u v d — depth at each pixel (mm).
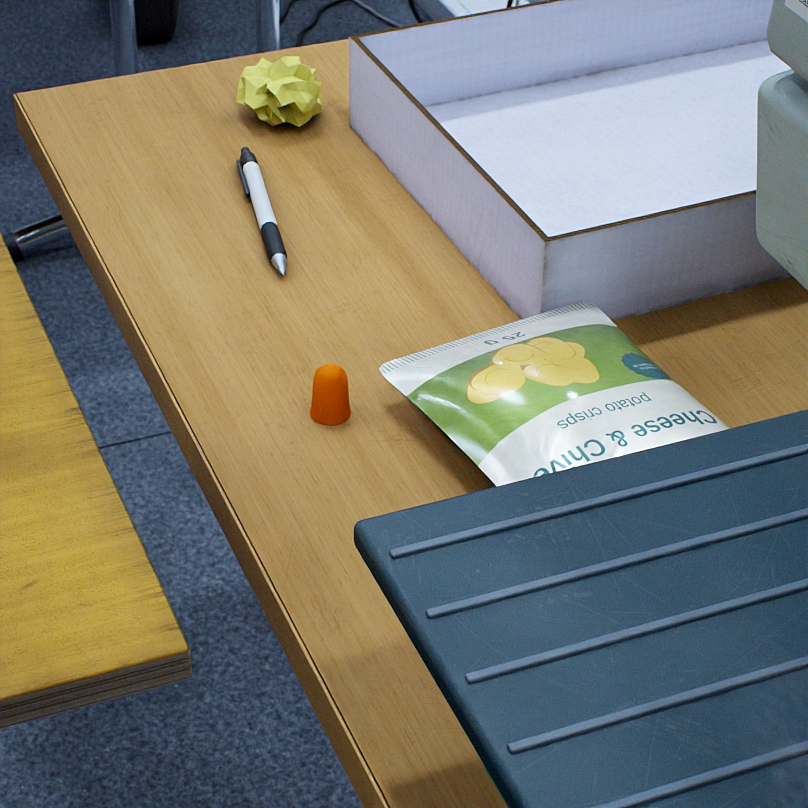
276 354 1002
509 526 732
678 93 1235
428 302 1044
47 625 786
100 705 1802
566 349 945
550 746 643
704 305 1046
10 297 980
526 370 927
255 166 1140
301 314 1032
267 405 966
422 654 688
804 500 750
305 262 1074
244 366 993
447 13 2935
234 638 1877
